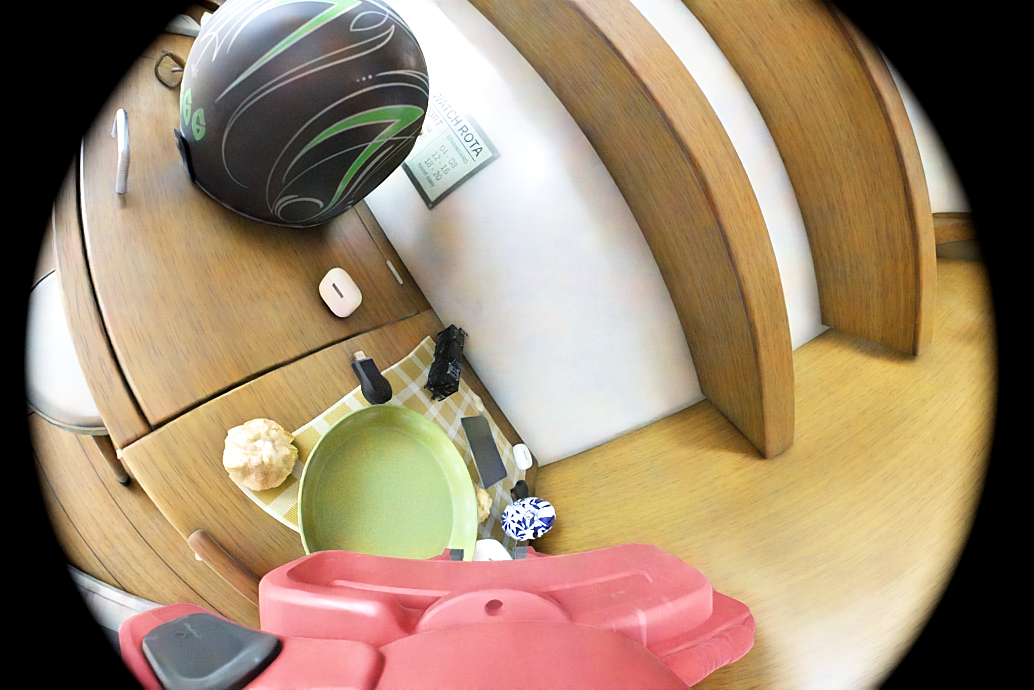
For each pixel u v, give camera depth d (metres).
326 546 0.140
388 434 0.249
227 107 0.075
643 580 0.082
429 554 0.213
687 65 0.219
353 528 0.166
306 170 0.156
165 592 0.179
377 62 0.115
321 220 0.261
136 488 0.224
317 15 0.062
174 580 0.212
